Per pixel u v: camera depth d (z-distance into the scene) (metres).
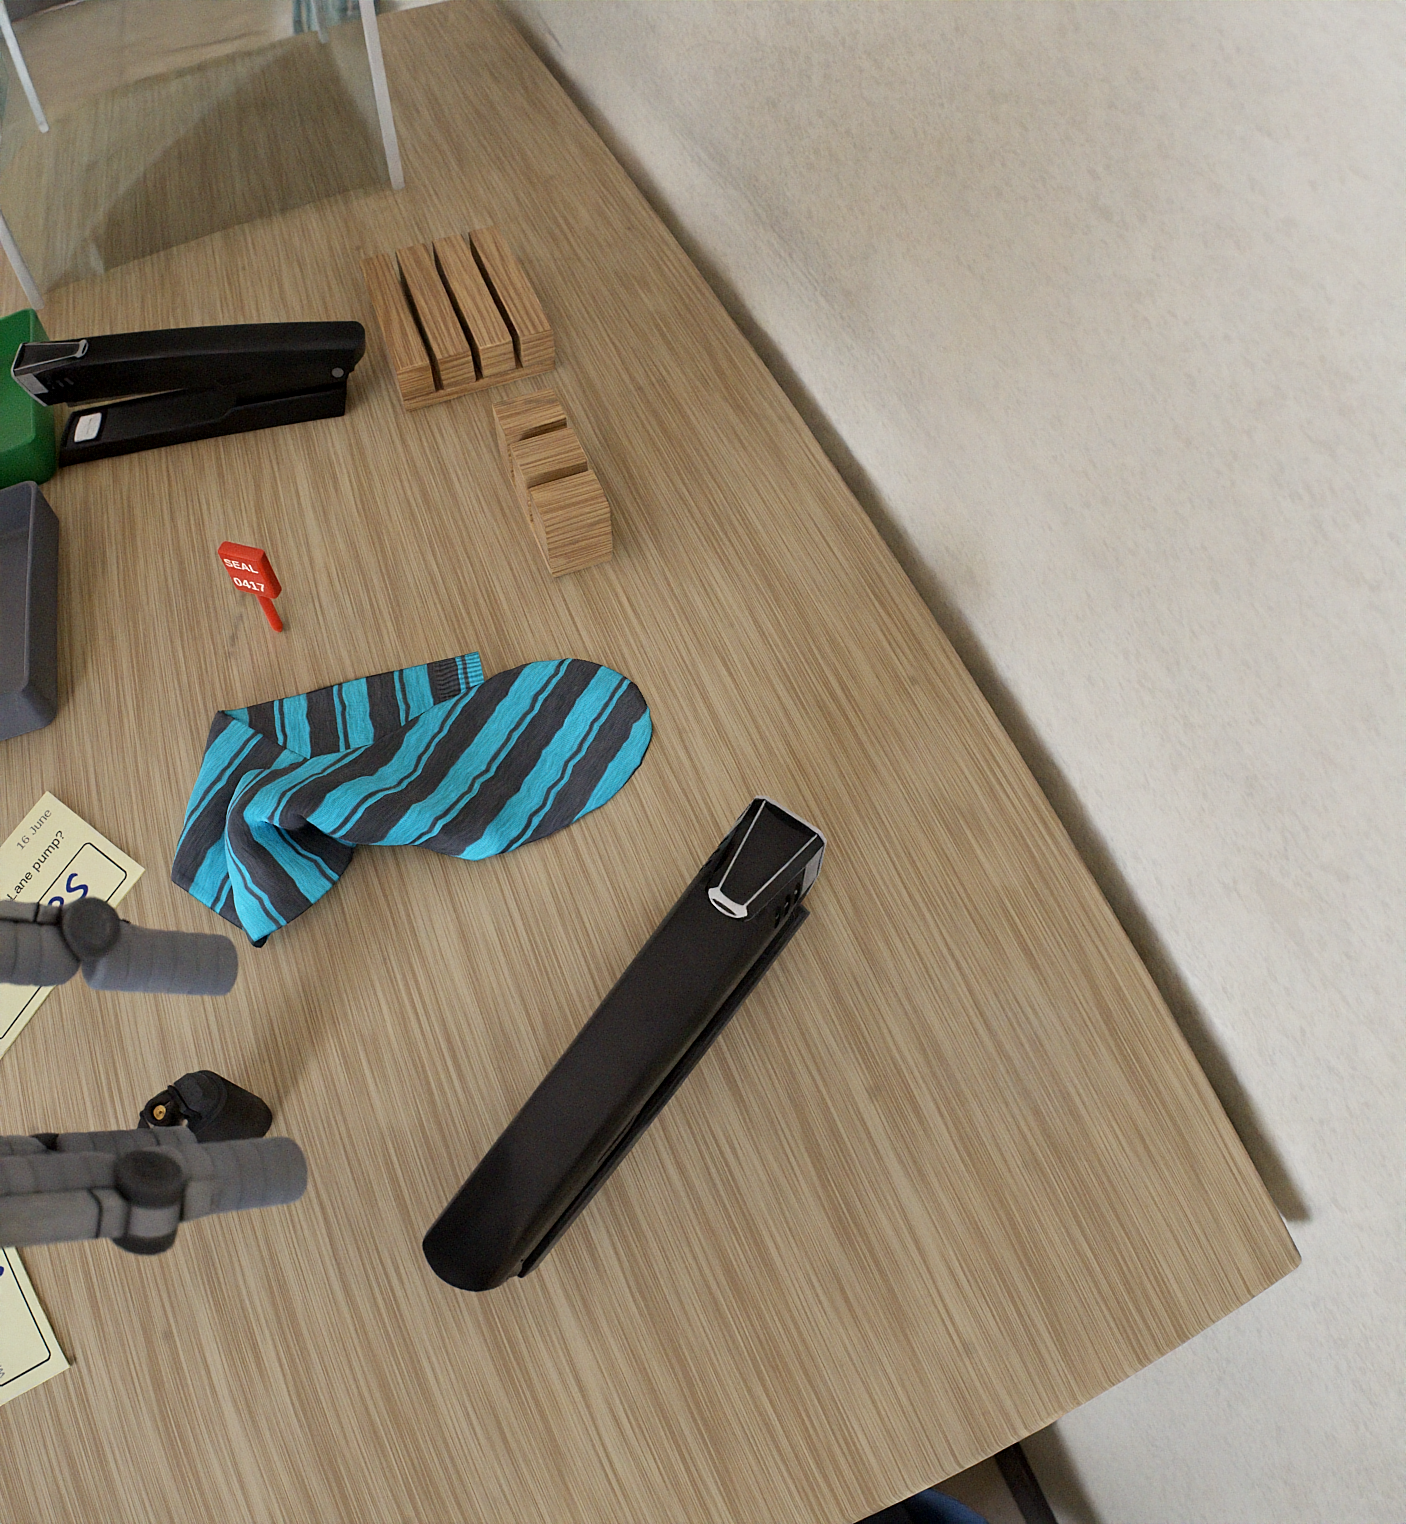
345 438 0.524
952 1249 0.340
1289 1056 0.343
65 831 0.406
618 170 0.661
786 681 0.456
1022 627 0.438
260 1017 0.373
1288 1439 0.392
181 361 0.480
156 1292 0.318
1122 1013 0.384
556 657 0.459
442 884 0.404
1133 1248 0.339
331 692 0.443
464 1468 0.297
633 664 0.458
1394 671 0.254
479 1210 0.302
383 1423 0.302
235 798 0.396
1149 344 0.304
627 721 0.440
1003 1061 0.375
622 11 0.602
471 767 0.421
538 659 0.458
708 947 0.331
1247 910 0.348
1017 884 0.411
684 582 0.481
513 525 0.496
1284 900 0.326
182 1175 0.190
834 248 0.473
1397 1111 0.292
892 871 0.413
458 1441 0.301
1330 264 0.227
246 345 0.488
